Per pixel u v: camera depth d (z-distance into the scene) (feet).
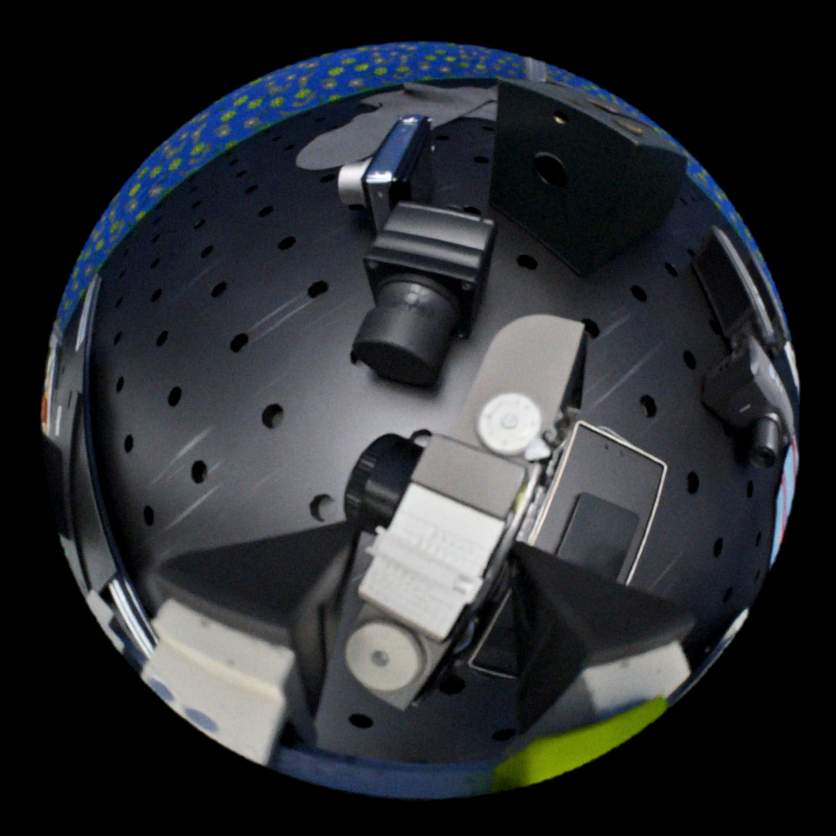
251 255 0.644
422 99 0.798
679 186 0.465
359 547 0.486
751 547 0.414
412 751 0.375
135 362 0.599
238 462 0.526
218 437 0.539
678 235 0.633
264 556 0.196
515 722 0.387
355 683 0.425
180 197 0.792
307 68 0.564
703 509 0.462
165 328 0.613
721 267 0.464
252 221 0.679
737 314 0.458
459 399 0.536
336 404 0.543
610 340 0.552
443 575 0.253
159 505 0.511
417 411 0.534
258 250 0.647
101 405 0.580
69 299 0.635
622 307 0.570
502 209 0.627
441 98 0.779
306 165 0.725
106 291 0.706
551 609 0.189
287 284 0.612
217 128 0.690
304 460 0.522
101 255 0.734
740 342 0.475
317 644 0.179
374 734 0.391
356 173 0.520
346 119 0.824
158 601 0.458
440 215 0.448
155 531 0.498
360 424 0.533
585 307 0.571
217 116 0.591
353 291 0.597
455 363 0.551
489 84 0.960
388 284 0.459
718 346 0.543
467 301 0.459
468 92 0.880
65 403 0.468
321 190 0.690
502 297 0.580
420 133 0.486
